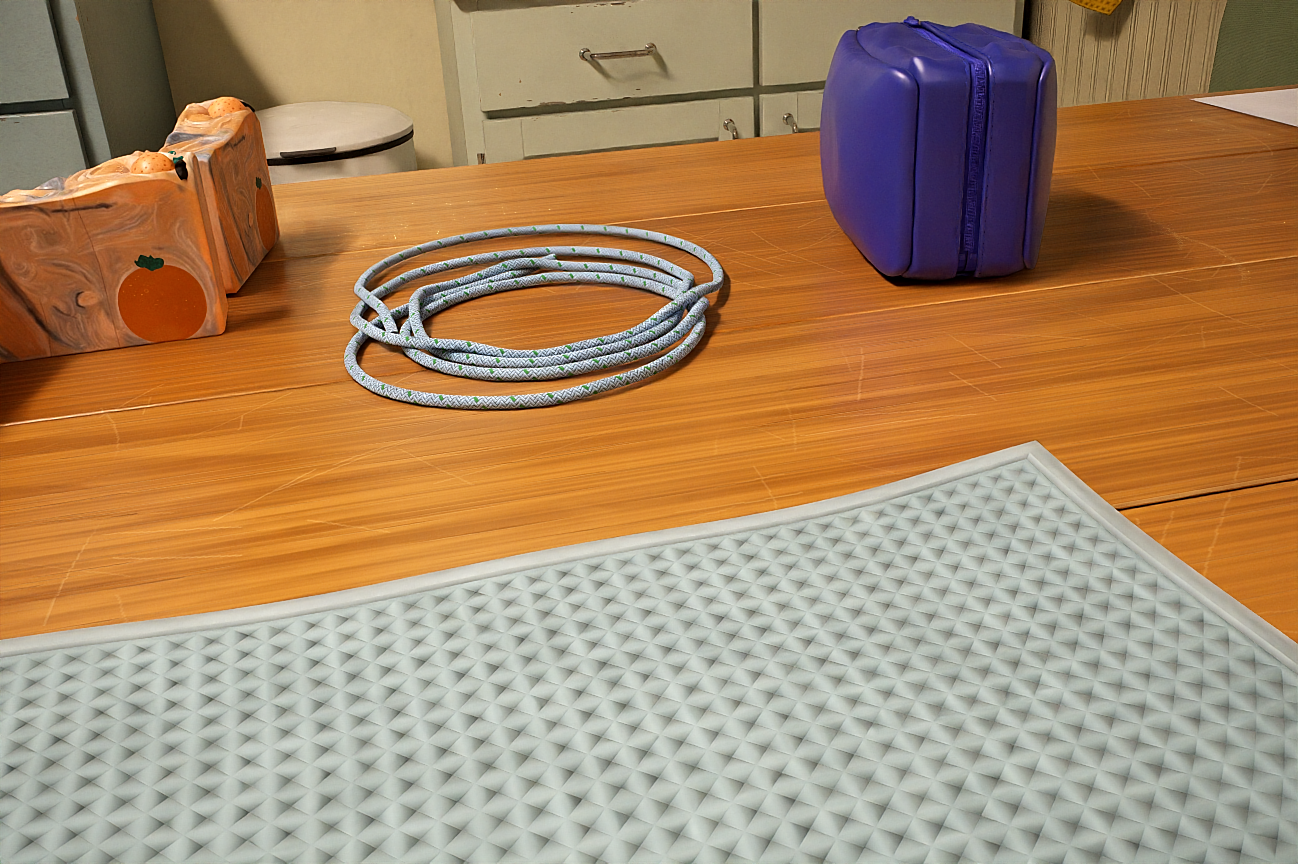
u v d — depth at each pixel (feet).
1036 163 1.482
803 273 1.633
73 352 1.474
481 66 5.554
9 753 0.786
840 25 5.877
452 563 0.986
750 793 0.724
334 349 1.451
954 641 0.853
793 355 1.364
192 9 6.195
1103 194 1.929
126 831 0.718
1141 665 0.817
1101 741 0.751
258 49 6.345
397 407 1.282
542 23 5.541
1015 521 0.997
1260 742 0.741
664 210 1.961
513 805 0.724
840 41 1.743
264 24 6.303
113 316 1.470
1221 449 1.107
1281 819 0.684
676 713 0.795
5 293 1.426
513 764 0.757
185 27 6.221
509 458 1.158
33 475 1.172
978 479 1.066
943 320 1.444
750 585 0.928
